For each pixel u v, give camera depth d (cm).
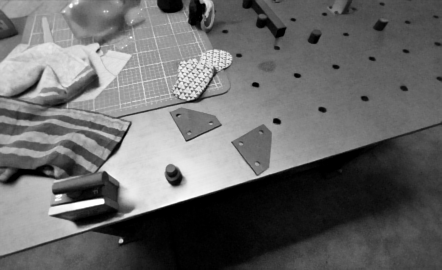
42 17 55.3
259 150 35.2
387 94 42.6
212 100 41.3
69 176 31.5
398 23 56.2
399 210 112.9
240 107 40.4
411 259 100.9
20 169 33.0
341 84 43.9
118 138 35.9
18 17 55.9
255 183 98.0
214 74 44.6
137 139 36.4
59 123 35.9
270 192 117.4
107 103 40.1
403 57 48.7
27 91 40.5
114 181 30.6
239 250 102.2
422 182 121.3
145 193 31.5
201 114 39.0
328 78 44.8
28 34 51.4
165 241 103.9
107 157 34.0
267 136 36.6
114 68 45.0
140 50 48.6
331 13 58.4
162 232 106.1
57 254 100.5
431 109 40.6
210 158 34.6
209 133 37.2
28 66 39.2
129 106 39.8
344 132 37.6
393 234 106.6
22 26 53.7
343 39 52.2
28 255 100.2
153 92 41.7
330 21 56.3
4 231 28.6
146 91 41.8
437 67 47.0
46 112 37.7
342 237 105.7
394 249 103.1
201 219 109.5
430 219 110.6
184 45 49.7
